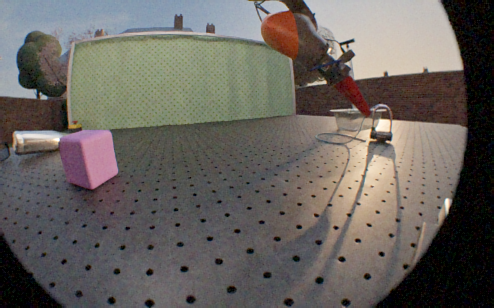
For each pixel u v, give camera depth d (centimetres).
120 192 15.5
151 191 16.8
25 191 7.6
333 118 79.9
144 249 7.5
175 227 10.7
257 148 35.1
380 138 23.9
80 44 71.6
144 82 90.2
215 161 28.2
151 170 23.7
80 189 13.8
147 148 38.5
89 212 10.1
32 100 344.4
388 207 6.6
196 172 23.3
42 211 6.7
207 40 103.2
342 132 40.7
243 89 112.5
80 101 75.9
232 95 109.7
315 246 6.7
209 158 30.3
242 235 9.6
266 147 35.3
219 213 12.9
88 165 14.5
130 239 8.3
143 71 89.7
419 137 16.8
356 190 11.5
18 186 7.4
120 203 13.1
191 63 98.7
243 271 6.1
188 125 90.5
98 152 16.8
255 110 117.2
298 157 26.0
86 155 14.4
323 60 29.6
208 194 16.6
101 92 79.3
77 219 8.3
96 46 76.0
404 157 12.9
